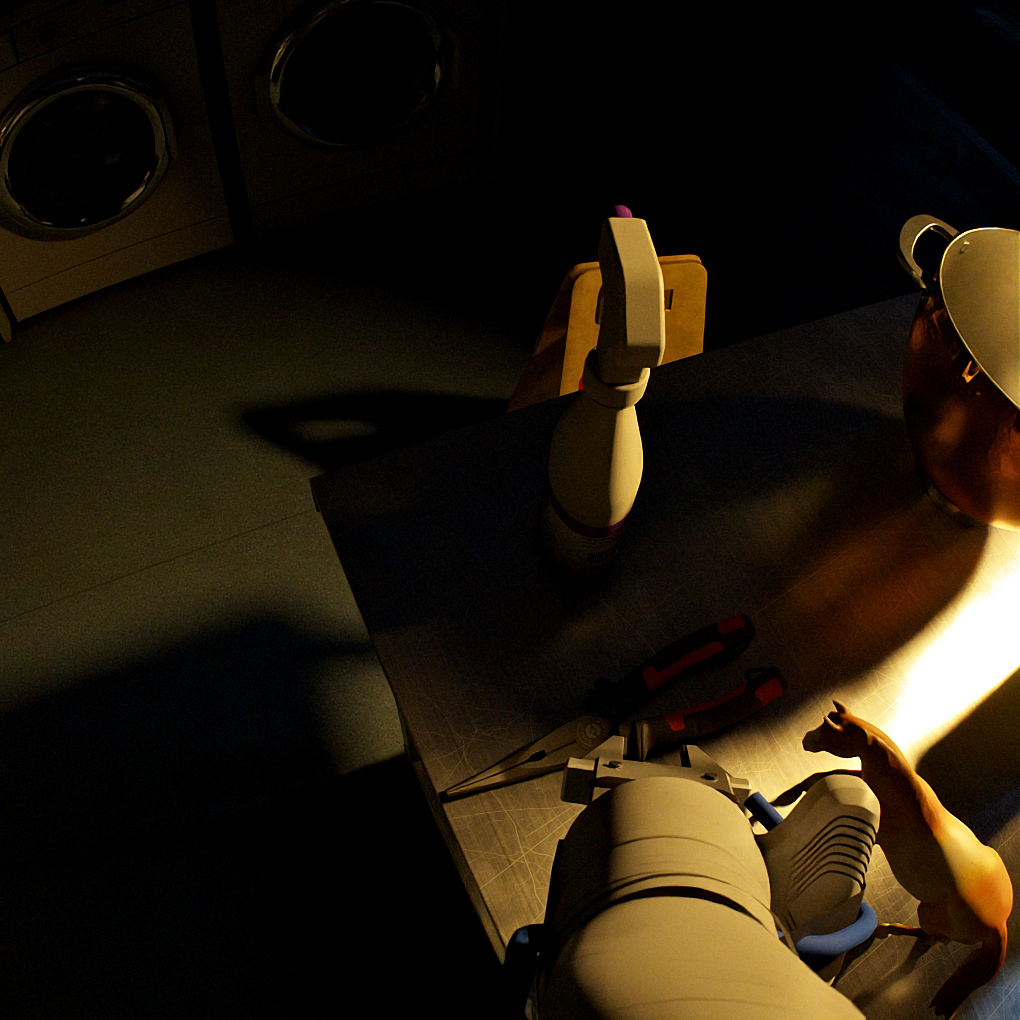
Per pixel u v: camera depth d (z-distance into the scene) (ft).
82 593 5.155
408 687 1.887
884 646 1.976
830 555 2.098
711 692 1.907
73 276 6.194
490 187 7.217
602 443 1.663
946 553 2.116
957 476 1.834
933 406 1.797
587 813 0.970
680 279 4.010
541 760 1.777
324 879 4.382
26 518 5.409
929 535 2.142
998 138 8.629
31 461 5.644
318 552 5.384
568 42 7.741
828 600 2.034
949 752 1.840
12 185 5.101
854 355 2.450
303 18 5.119
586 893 0.755
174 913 4.214
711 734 1.857
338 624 5.143
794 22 8.494
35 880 4.210
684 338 4.262
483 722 1.854
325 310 6.422
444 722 1.850
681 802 0.899
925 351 1.791
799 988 0.454
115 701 4.815
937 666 1.952
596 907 0.711
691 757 1.427
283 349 6.212
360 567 2.030
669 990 0.436
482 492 2.147
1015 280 2.002
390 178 6.831
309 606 5.193
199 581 5.243
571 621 1.983
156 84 5.179
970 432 1.705
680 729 1.786
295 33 5.173
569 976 0.494
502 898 1.664
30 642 4.961
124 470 5.633
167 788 4.574
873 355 2.457
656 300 1.366
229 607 5.166
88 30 4.490
